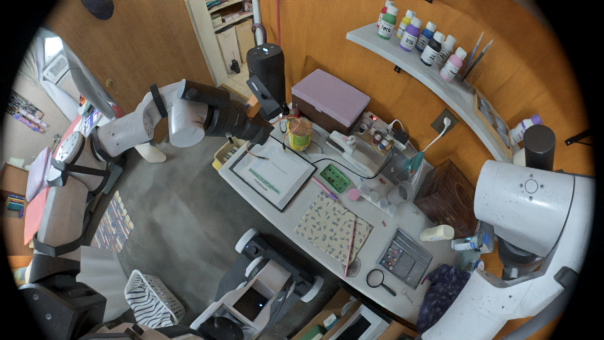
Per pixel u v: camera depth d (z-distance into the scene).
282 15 0.567
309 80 0.630
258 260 0.671
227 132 0.352
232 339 0.332
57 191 0.102
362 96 0.611
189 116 0.254
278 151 0.654
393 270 0.519
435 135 0.563
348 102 0.596
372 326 0.506
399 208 0.599
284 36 0.676
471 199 0.447
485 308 0.056
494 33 0.135
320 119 0.660
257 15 0.615
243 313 0.463
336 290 1.137
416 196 0.602
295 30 0.612
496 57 0.174
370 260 0.538
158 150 1.363
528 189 0.054
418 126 0.601
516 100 0.190
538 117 0.130
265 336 0.993
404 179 0.635
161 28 0.738
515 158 0.208
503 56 0.154
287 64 0.835
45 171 0.665
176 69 1.156
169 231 1.237
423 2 0.223
